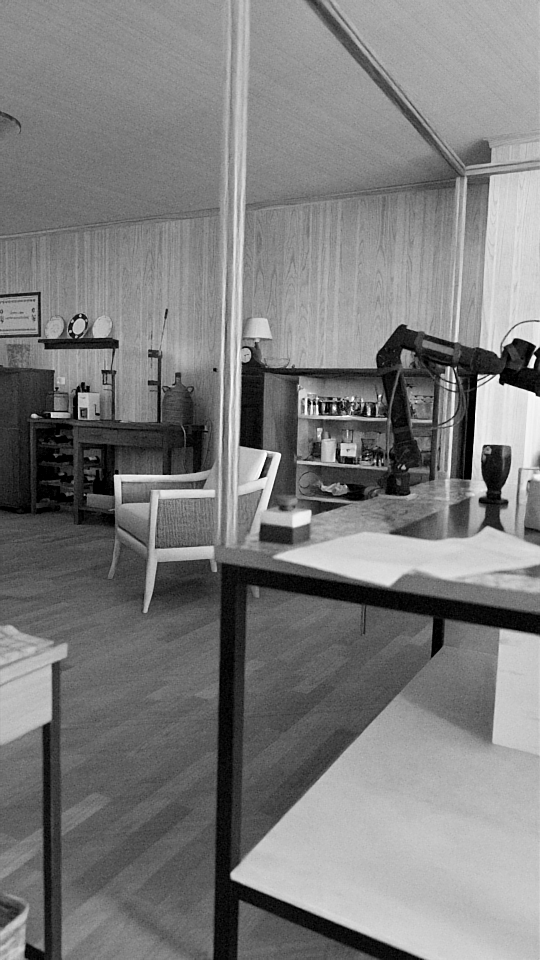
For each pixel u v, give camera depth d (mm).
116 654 2926
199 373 5686
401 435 1833
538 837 1382
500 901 1200
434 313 4735
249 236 5360
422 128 1910
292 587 1141
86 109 3646
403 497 1826
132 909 1471
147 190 5037
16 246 6545
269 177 4664
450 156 2128
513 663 1722
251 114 3647
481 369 1793
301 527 1233
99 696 2511
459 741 1770
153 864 1615
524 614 968
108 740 2192
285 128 3821
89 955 1347
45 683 1137
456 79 3190
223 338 1154
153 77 3260
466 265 4607
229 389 1155
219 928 1275
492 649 3122
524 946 1101
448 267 4664
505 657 1730
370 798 1502
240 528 1217
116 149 4222
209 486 4119
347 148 4092
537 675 1697
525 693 1714
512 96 3347
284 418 4545
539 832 1399
